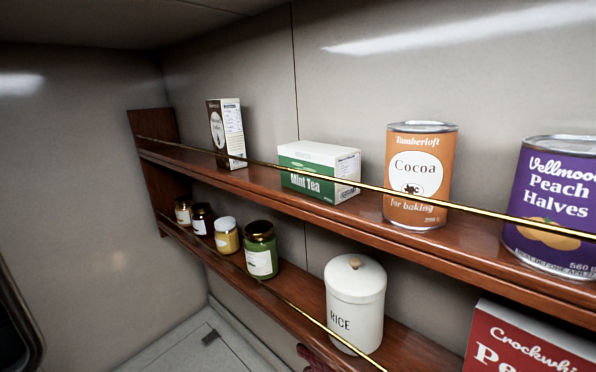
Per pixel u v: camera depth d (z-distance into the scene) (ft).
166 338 3.520
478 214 0.727
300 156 1.367
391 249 0.949
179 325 3.709
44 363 2.622
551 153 0.692
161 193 3.077
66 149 2.481
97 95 2.588
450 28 1.042
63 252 2.596
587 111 0.858
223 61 2.128
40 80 2.275
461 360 1.392
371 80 1.325
